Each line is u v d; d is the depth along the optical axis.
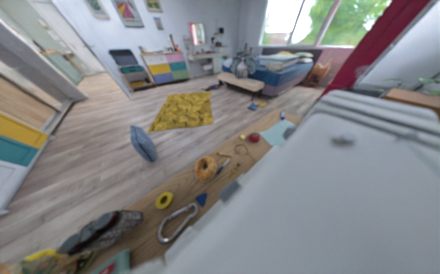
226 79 2.628
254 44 3.936
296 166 0.069
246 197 0.057
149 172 1.121
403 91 0.420
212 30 3.571
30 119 1.461
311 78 3.003
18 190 1.002
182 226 0.245
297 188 0.058
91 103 2.415
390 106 0.120
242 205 0.054
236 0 3.533
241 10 3.728
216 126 1.704
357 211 0.050
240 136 0.467
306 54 2.618
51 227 0.797
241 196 0.060
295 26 2.881
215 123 1.766
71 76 3.333
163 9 2.593
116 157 1.273
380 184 0.059
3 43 1.684
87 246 0.179
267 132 0.502
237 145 0.442
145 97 2.632
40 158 1.277
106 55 2.423
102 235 0.189
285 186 0.059
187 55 3.448
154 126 1.710
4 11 2.969
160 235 0.235
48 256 0.166
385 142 0.083
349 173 0.065
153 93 2.827
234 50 4.583
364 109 0.114
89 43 1.937
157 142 1.453
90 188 1.006
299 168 0.068
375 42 1.401
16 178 1.002
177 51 2.989
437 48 0.634
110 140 1.495
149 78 3.148
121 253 0.204
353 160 0.071
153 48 2.871
